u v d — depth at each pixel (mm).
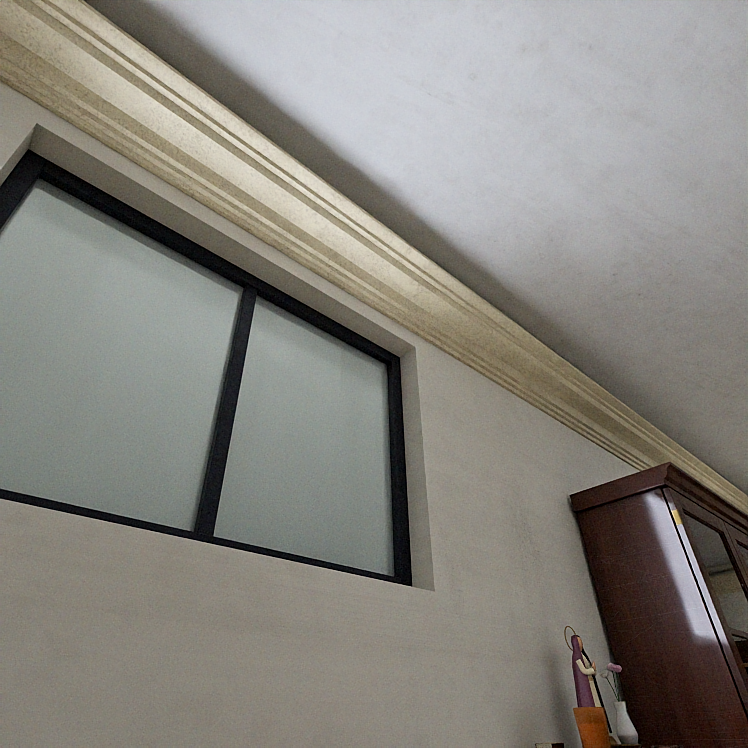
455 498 1250
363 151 1249
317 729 754
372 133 1212
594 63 1090
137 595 672
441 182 1322
